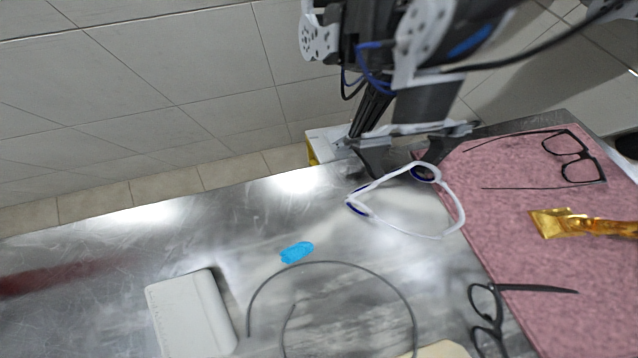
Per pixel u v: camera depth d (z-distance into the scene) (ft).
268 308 0.729
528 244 0.787
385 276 0.764
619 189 0.864
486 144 0.936
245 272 0.769
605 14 0.260
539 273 0.753
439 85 0.460
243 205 0.856
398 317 0.719
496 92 1.906
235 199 0.865
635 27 1.123
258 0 1.417
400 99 0.540
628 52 1.180
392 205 0.855
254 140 3.558
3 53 1.347
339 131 2.431
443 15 0.350
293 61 2.030
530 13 1.458
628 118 1.294
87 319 0.718
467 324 0.712
